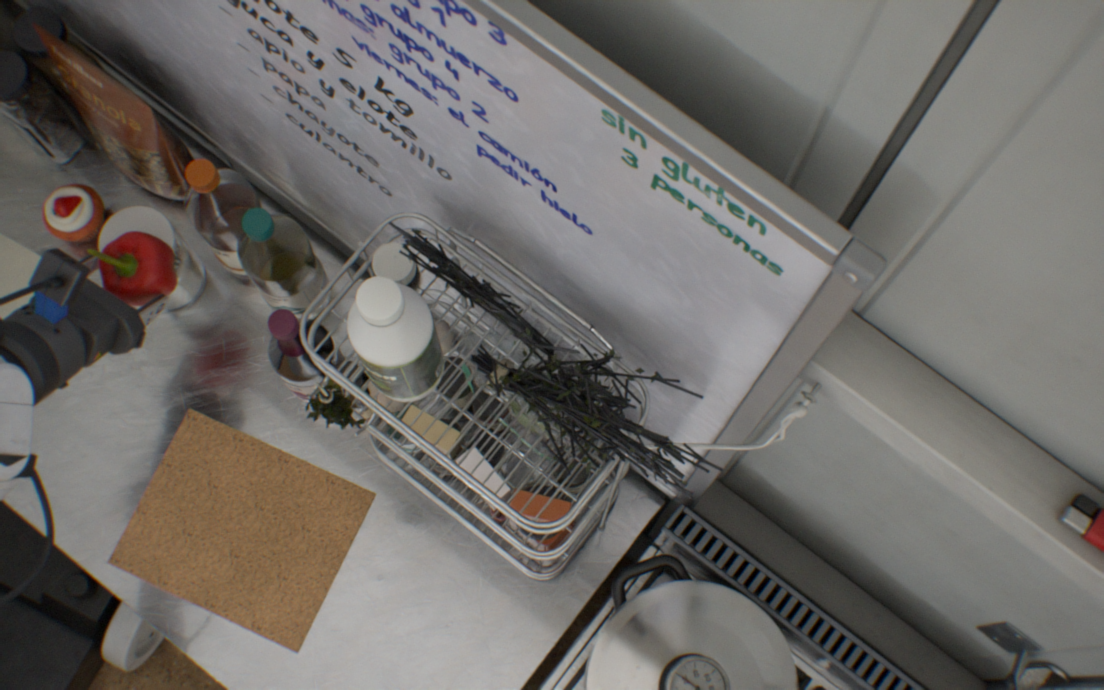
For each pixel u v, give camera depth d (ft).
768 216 2.467
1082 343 2.589
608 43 2.890
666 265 3.123
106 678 8.243
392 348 3.456
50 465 5.609
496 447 4.975
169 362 5.721
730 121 2.809
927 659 5.526
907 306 2.983
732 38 2.515
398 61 3.188
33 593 7.745
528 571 5.294
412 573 5.519
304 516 5.559
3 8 5.854
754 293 2.889
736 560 5.037
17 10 6.109
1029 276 2.511
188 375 5.709
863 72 2.311
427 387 3.869
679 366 3.767
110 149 5.613
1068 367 2.710
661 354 3.789
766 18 2.376
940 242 2.634
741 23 2.448
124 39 5.188
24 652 7.734
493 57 2.765
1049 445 3.095
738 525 5.649
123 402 5.677
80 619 7.680
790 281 2.696
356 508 5.569
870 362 3.172
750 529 5.646
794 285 2.699
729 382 3.570
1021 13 1.908
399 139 3.747
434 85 3.158
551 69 2.613
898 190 2.573
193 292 5.722
